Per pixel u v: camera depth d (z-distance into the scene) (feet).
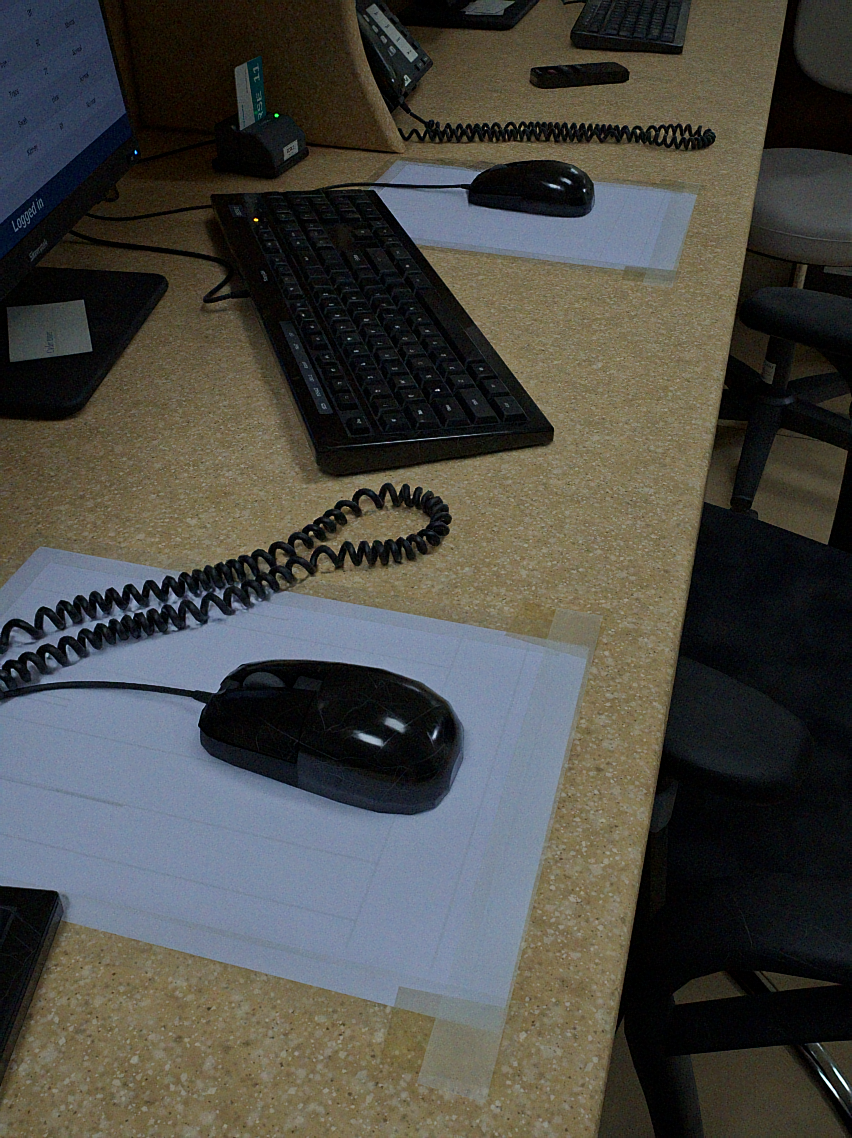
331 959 1.345
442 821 1.514
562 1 5.727
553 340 2.672
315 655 1.777
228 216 3.093
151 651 1.782
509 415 2.259
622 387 2.489
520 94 4.371
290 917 1.392
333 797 1.533
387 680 1.559
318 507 2.108
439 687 1.721
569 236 3.194
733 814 2.742
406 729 1.502
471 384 2.356
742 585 3.469
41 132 2.515
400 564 1.970
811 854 2.657
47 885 1.428
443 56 4.838
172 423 2.351
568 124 4.060
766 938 1.701
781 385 6.665
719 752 1.982
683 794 2.792
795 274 6.278
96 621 1.839
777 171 6.020
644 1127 3.718
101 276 2.856
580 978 1.330
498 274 2.981
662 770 2.023
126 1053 1.252
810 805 2.764
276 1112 1.201
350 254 2.891
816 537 6.377
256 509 2.102
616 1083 3.836
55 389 2.384
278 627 1.830
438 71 4.638
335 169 3.648
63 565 1.958
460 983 1.320
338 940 1.367
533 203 3.310
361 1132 1.185
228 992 1.310
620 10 5.222
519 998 1.309
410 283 2.778
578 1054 1.255
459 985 1.318
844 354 3.374
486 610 1.871
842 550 3.814
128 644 1.795
